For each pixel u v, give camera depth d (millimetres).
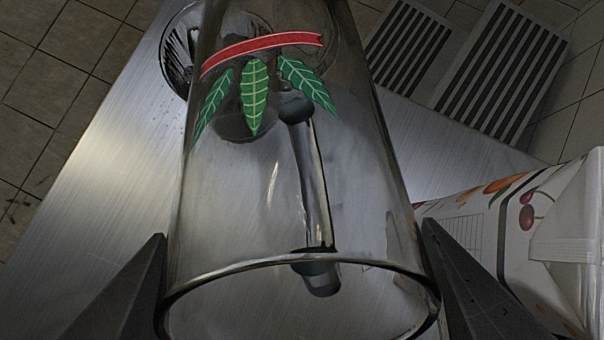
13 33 1327
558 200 151
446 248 108
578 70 900
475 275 100
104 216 351
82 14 1343
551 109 940
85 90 1293
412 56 1085
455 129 370
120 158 360
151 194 355
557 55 881
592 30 922
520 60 877
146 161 360
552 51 885
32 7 1345
